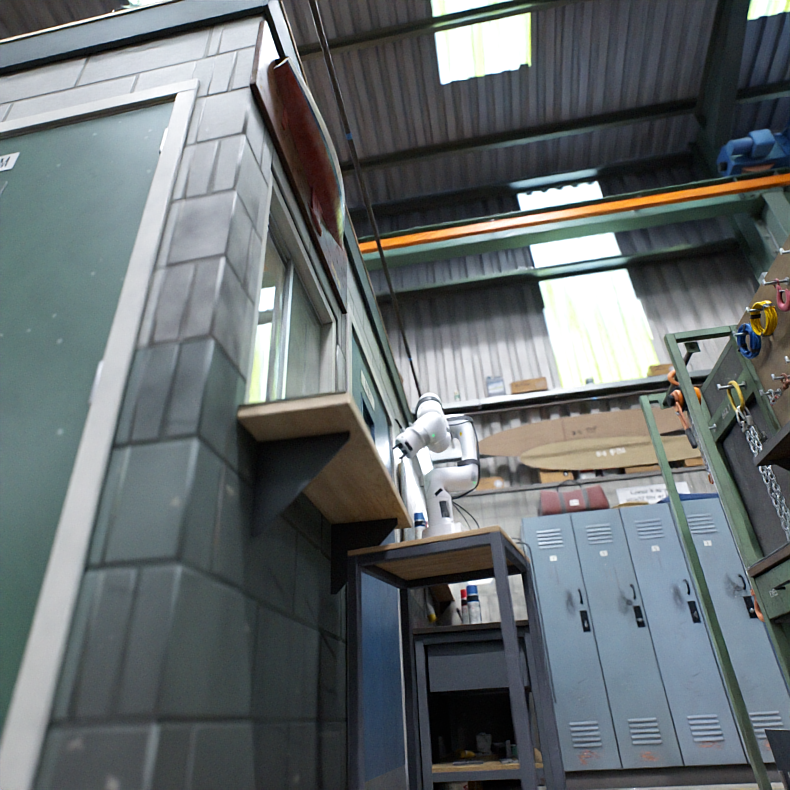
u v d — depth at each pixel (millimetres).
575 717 3724
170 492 950
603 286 6278
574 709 3748
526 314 6304
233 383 1189
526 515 4935
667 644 3839
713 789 3257
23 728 781
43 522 968
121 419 1049
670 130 6896
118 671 815
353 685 1407
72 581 882
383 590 2542
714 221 6499
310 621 1480
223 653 986
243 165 1421
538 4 5735
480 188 7147
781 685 3602
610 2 5865
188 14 1829
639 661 3819
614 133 6888
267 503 1191
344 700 1694
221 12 1792
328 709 1527
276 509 1180
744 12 5494
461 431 1855
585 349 5953
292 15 5938
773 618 1962
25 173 1562
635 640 3887
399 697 2585
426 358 6212
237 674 1027
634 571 4135
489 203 7263
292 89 1787
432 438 1636
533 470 5385
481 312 6398
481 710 4242
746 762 3440
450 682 2852
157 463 984
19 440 1072
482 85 6474
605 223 5661
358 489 1550
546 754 2585
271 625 1219
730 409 2722
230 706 984
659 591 4016
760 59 6272
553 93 6543
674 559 4105
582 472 5057
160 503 942
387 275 3431
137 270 1233
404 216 7427
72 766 758
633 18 6007
